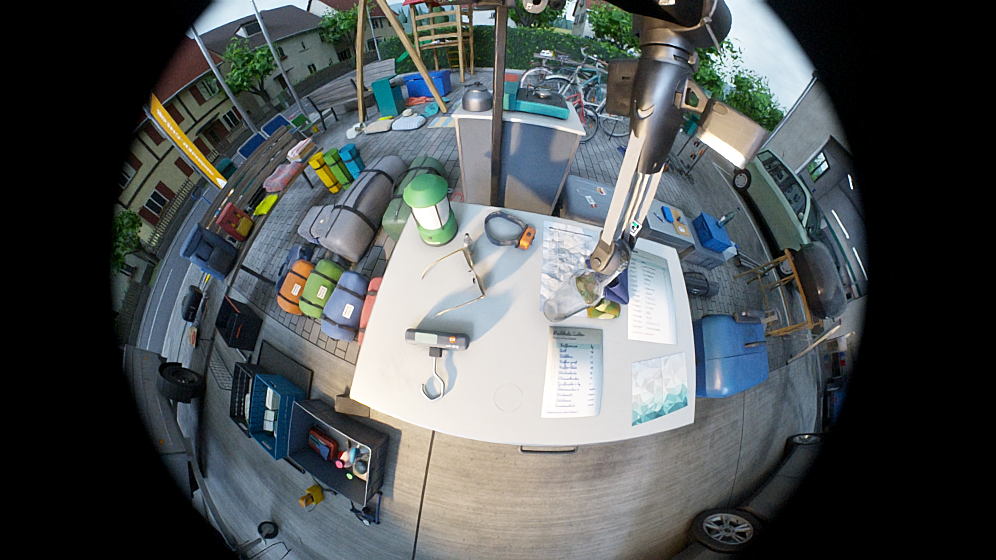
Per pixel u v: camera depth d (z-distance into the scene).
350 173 1.531
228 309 0.836
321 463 0.568
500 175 1.012
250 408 0.513
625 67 0.086
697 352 0.410
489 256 0.507
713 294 1.064
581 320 0.433
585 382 0.365
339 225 1.043
